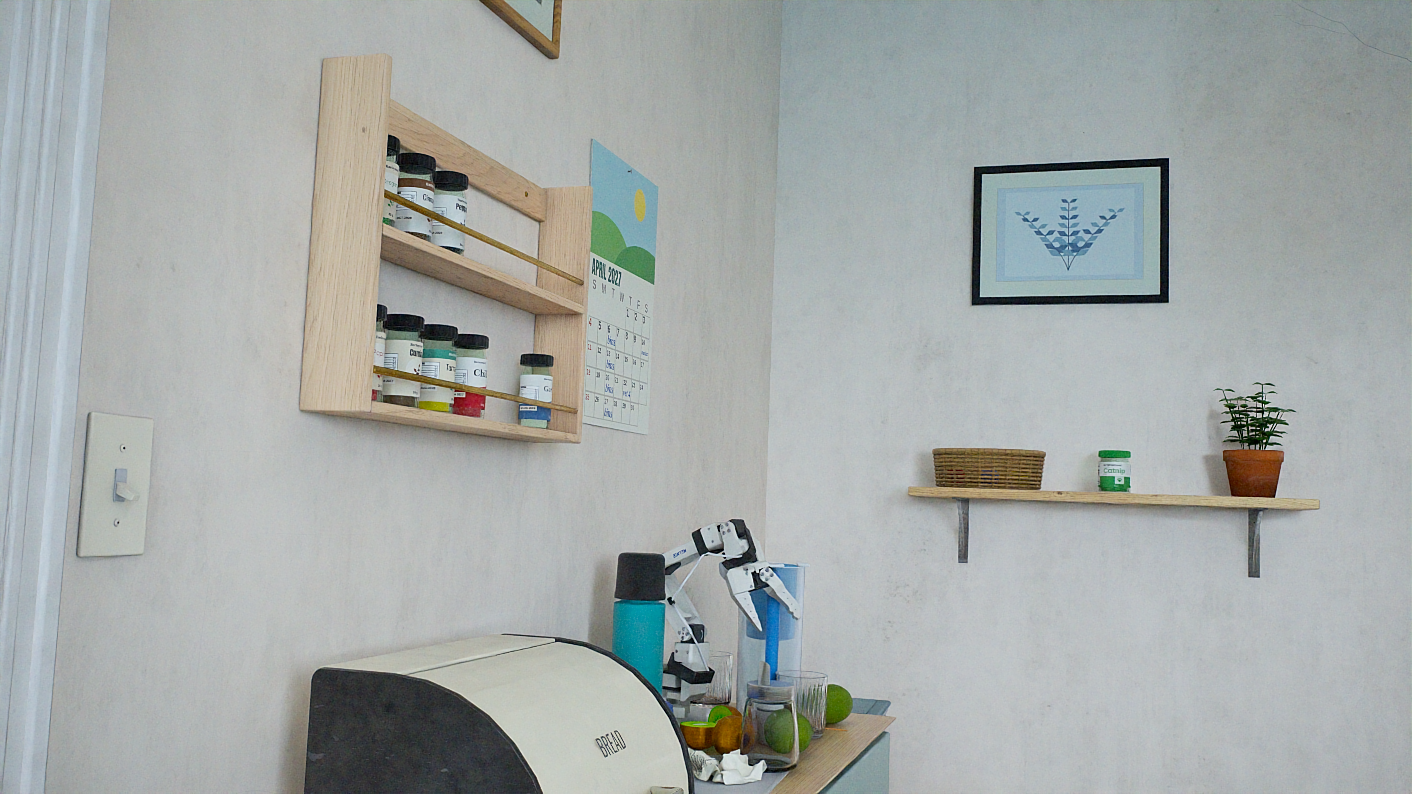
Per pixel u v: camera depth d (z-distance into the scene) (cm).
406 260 138.9
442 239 143.3
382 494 139.6
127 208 103.0
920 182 294.3
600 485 200.0
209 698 112.9
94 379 99.7
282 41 122.1
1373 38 267.5
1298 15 272.6
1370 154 265.4
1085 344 279.3
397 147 131.5
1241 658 263.3
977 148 291.0
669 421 231.4
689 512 242.9
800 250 301.5
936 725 280.9
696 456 246.8
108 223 101.0
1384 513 257.9
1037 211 284.3
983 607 280.3
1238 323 270.0
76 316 95.1
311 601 127.3
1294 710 259.3
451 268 142.7
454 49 154.2
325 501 129.4
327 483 129.7
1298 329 266.3
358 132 125.8
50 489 93.2
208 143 112.2
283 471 122.8
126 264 102.9
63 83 94.2
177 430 108.7
